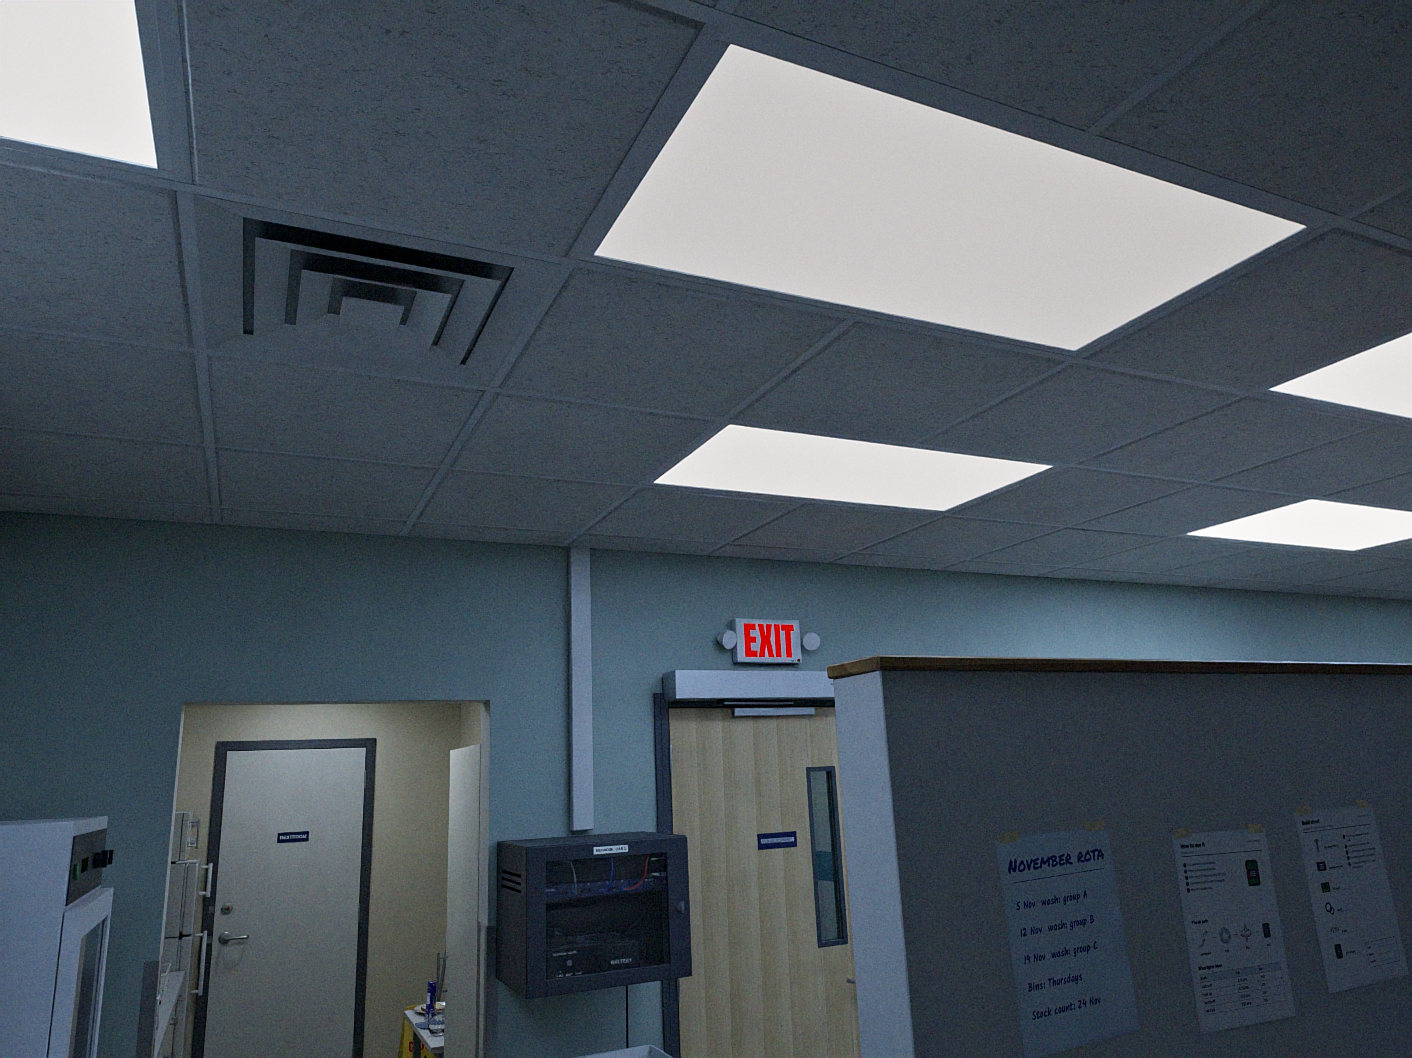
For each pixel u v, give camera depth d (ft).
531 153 4.567
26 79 4.007
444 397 7.404
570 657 11.929
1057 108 4.413
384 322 6.120
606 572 12.500
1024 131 4.599
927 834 4.167
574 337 6.487
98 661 9.859
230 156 4.497
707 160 4.728
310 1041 18.602
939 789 4.250
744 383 7.378
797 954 12.307
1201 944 4.683
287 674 10.587
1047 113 4.444
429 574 11.516
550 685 11.820
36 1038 6.183
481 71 4.028
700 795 12.267
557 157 4.604
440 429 8.061
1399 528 13.449
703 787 12.311
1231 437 9.146
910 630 14.369
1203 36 4.008
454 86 4.108
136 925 9.460
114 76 4.011
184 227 5.074
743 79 4.186
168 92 4.097
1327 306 6.511
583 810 11.488
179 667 10.157
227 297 5.867
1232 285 6.159
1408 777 5.695
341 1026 18.884
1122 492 10.881
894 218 5.298
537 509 10.550
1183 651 16.785
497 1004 10.682
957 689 4.426
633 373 7.109
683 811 12.118
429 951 19.915
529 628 11.880
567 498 10.187
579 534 11.782
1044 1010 4.202
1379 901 5.315
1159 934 4.587
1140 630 16.456
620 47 3.928
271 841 19.140
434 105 4.217
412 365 6.923
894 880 4.073
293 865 19.203
